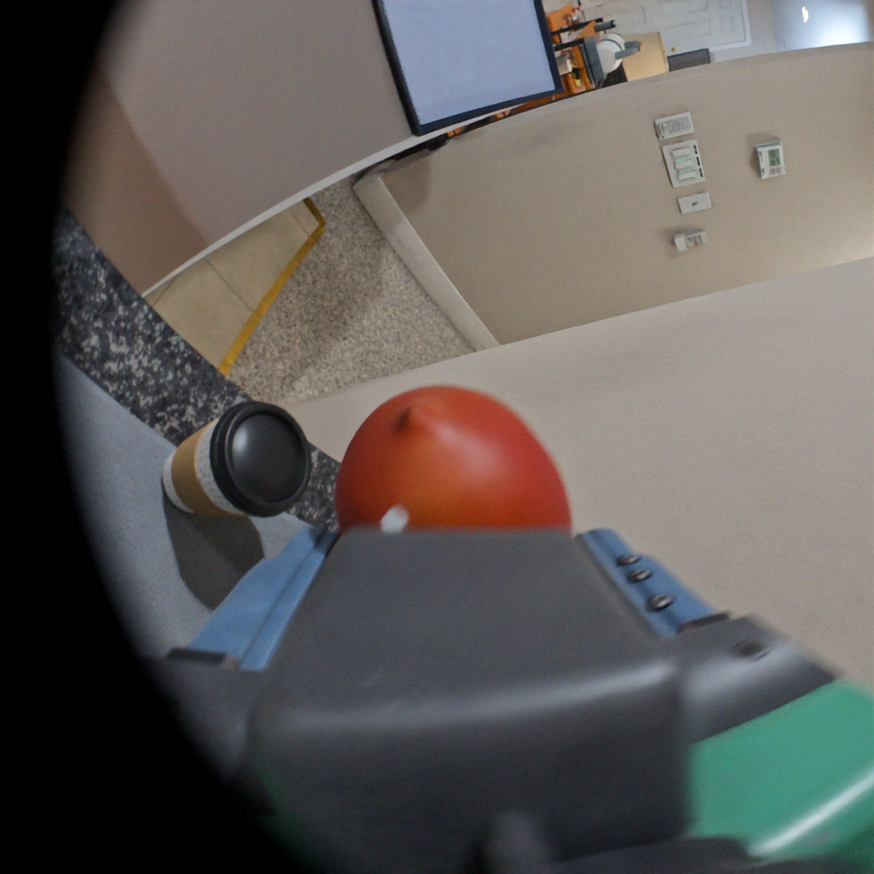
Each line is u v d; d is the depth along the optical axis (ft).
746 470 1.318
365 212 3.722
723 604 1.041
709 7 16.359
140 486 0.263
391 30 0.985
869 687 0.871
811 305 1.781
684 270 5.834
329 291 3.075
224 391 0.520
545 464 0.278
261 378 2.119
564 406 1.513
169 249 0.846
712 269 5.950
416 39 1.131
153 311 0.360
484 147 3.896
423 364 4.428
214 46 0.644
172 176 0.745
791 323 1.723
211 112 0.741
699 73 4.149
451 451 0.211
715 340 1.690
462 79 1.471
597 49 4.084
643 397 1.527
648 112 4.233
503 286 5.160
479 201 4.281
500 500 0.222
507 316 5.508
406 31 1.069
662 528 1.196
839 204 5.726
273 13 0.709
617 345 1.705
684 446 1.386
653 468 1.335
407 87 1.033
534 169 4.262
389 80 0.990
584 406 1.510
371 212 3.793
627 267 5.542
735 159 4.899
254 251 2.181
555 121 3.984
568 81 6.874
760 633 0.167
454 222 4.334
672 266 5.733
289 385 2.406
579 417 1.478
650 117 4.277
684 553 1.143
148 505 0.269
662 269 5.722
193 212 0.851
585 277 5.459
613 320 1.804
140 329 0.325
